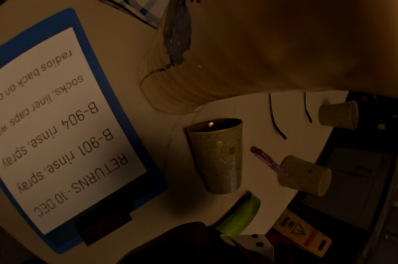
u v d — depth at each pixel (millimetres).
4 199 149
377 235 730
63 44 169
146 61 156
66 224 188
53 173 179
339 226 971
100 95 199
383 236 936
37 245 170
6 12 124
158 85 148
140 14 203
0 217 145
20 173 158
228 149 202
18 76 148
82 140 194
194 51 68
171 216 258
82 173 196
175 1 58
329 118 374
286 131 352
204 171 225
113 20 196
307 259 1320
